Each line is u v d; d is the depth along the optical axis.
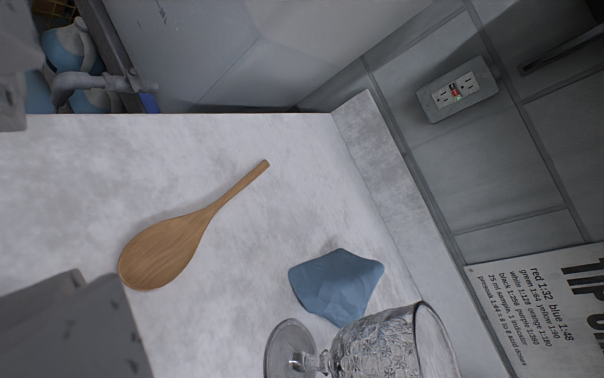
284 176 0.394
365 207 0.578
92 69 0.867
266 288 0.289
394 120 0.585
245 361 0.240
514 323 0.552
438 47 0.513
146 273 0.202
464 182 0.543
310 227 0.395
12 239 0.159
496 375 0.575
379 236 0.575
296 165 0.431
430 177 0.574
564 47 0.369
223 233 0.274
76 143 0.204
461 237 0.570
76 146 0.203
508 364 0.581
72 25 0.795
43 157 0.185
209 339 0.223
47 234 0.172
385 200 0.612
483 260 0.559
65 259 0.174
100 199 0.202
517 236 0.518
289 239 0.349
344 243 0.452
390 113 0.586
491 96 0.489
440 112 0.492
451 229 0.577
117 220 0.205
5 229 0.158
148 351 0.188
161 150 0.257
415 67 0.541
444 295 0.593
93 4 0.466
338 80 0.629
